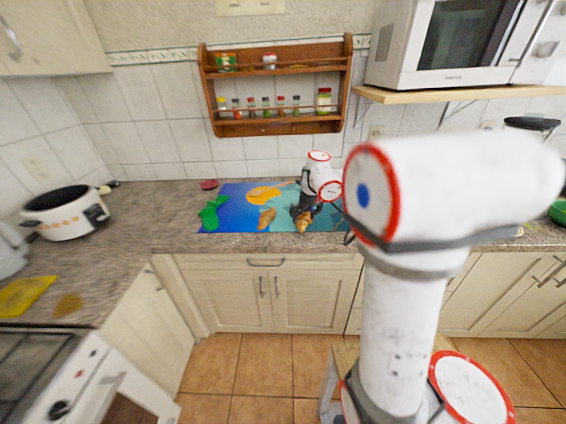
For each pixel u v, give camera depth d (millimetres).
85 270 736
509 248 738
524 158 186
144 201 1122
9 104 863
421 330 244
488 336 1176
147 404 784
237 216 955
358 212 245
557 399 1030
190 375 1191
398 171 175
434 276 205
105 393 610
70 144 1101
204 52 909
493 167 181
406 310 238
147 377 787
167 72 1004
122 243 846
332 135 1140
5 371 506
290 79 998
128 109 1110
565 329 1114
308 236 822
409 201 174
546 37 587
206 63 929
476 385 351
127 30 922
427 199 175
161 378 929
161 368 930
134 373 723
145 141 1206
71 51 815
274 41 918
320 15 866
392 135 1120
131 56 973
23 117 907
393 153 185
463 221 187
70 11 819
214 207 1020
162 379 936
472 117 1053
